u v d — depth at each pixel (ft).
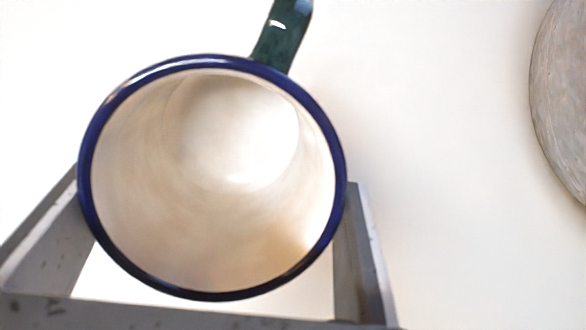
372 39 1.006
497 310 1.034
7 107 0.900
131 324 0.223
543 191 1.055
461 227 1.026
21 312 0.220
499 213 1.039
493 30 1.046
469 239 1.028
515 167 1.047
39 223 0.317
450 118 1.028
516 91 1.051
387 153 1.005
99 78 0.925
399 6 1.016
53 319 0.219
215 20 0.959
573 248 1.063
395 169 1.007
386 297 0.302
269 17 0.353
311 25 0.988
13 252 0.289
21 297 0.226
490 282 1.033
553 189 1.059
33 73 0.907
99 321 0.222
